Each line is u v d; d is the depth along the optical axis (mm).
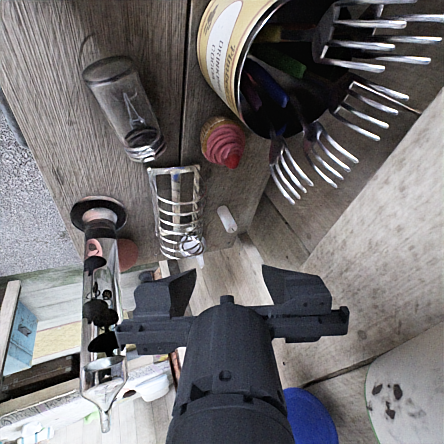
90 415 2961
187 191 394
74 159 289
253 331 132
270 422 87
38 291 1694
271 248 573
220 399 92
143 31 224
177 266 1875
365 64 123
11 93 223
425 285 181
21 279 1544
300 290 165
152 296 177
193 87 276
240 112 190
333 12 135
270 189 545
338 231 252
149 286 175
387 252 205
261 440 80
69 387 2450
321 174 197
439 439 100
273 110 259
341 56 196
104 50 224
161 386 2816
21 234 1291
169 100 278
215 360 110
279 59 236
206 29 214
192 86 275
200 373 106
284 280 176
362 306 236
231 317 138
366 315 233
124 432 3197
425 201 174
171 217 428
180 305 200
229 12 185
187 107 291
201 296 1321
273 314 163
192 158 349
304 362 339
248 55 268
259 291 478
